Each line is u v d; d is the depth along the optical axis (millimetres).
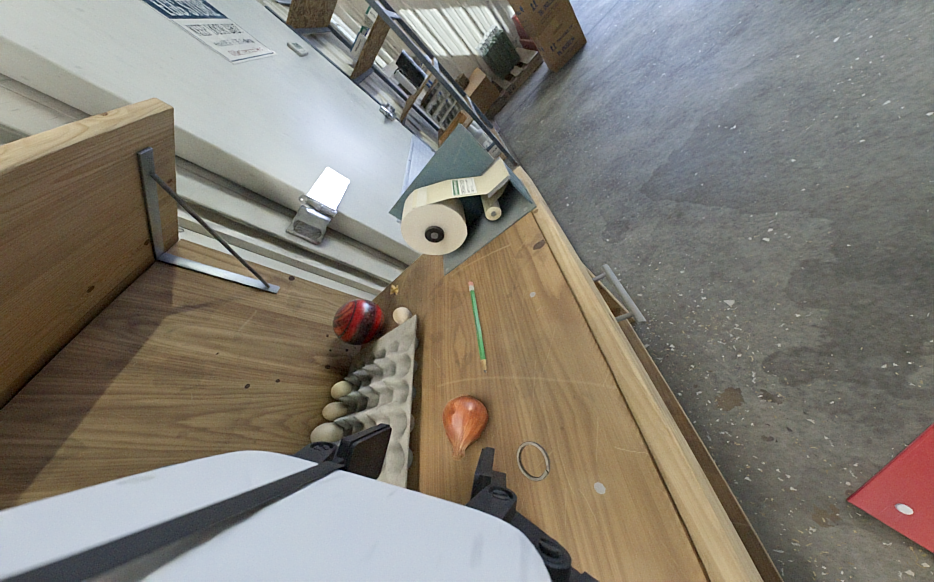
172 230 441
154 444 330
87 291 315
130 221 329
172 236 451
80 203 246
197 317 434
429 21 2792
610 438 167
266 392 449
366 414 368
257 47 848
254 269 547
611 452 163
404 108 1962
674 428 156
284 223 664
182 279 447
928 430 432
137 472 308
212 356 422
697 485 129
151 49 541
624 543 140
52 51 397
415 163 1328
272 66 855
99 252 303
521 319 270
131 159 280
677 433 155
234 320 472
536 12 1831
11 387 268
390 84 2100
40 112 415
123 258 352
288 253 642
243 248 583
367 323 506
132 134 264
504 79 2850
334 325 508
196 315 435
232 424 396
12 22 374
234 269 518
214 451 366
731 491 535
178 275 445
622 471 155
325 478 61
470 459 246
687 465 135
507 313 289
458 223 361
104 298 354
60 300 281
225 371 424
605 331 198
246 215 599
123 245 339
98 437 301
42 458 266
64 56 407
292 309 561
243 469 58
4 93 391
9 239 199
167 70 544
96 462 291
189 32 651
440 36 2908
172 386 370
